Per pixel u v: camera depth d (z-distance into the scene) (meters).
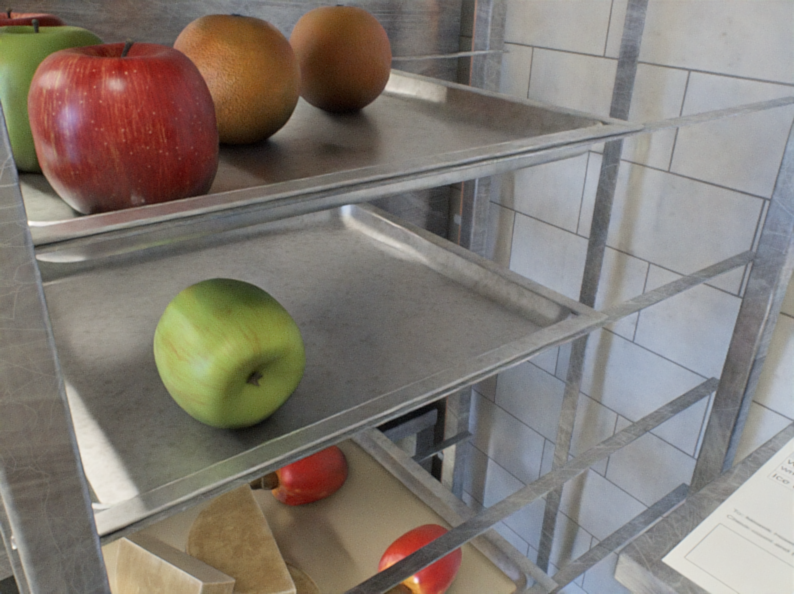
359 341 0.463
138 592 0.531
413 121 0.482
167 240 0.271
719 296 0.688
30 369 0.211
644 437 0.808
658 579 0.410
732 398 0.620
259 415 0.365
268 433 0.372
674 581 0.409
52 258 0.250
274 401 0.368
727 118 0.636
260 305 0.351
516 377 0.962
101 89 0.257
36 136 0.272
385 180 0.303
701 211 0.680
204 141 0.290
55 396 0.219
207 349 0.331
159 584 0.513
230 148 0.402
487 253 0.945
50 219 0.289
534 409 0.949
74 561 0.247
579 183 0.790
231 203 0.264
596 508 0.902
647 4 0.610
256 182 0.344
